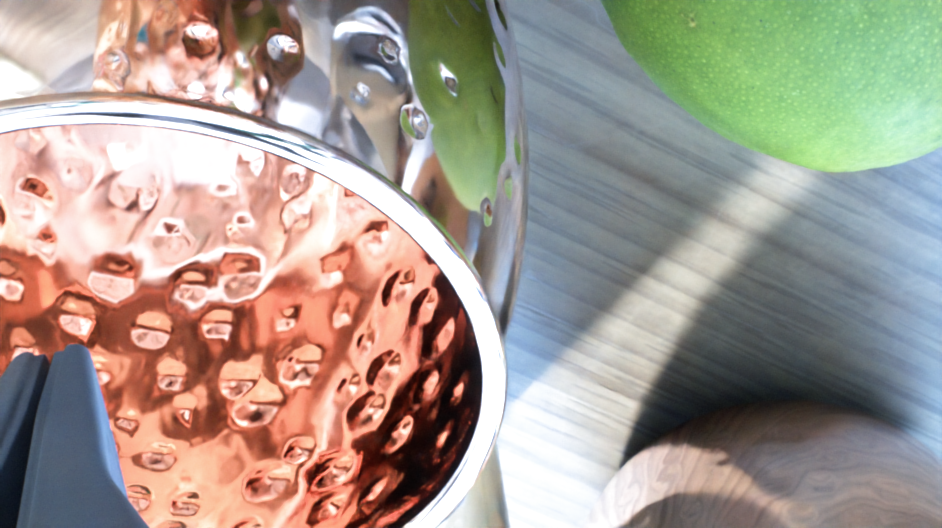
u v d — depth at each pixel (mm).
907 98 281
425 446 287
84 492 178
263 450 308
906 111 283
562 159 362
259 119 229
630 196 368
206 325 328
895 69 277
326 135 236
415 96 247
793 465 370
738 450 377
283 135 229
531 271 380
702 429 391
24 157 332
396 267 323
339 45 243
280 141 229
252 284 332
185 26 235
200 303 331
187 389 319
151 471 306
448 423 283
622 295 384
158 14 236
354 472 296
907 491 368
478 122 258
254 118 228
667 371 398
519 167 270
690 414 406
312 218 336
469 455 264
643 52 292
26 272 324
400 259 323
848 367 398
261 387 318
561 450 412
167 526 296
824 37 274
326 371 317
